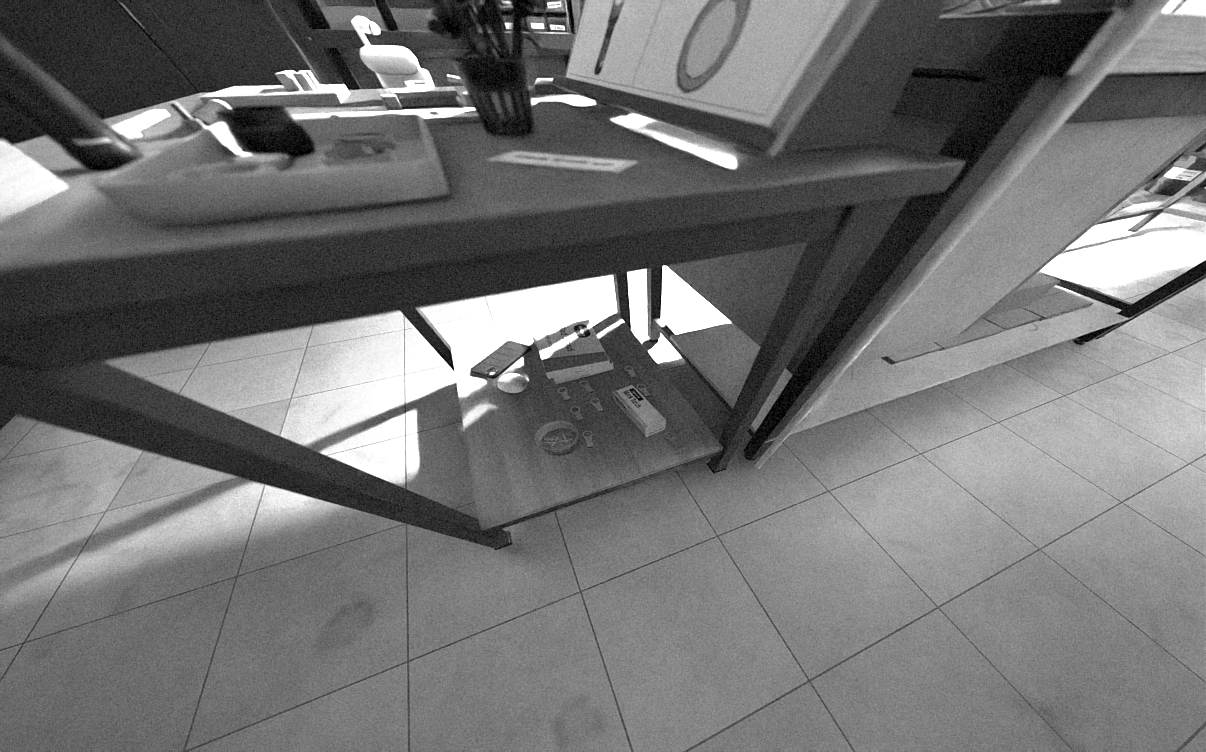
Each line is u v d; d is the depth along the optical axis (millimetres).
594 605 659
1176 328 1328
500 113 273
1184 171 2405
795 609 658
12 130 959
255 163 162
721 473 864
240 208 144
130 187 128
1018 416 1006
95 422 195
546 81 531
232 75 1013
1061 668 599
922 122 316
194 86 1012
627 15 313
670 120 247
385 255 156
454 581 686
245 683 575
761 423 741
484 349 949
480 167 214
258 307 180
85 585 675
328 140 242
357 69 1348
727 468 874
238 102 373
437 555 720
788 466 880
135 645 610
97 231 139
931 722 550
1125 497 828
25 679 576
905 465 885
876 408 1022
